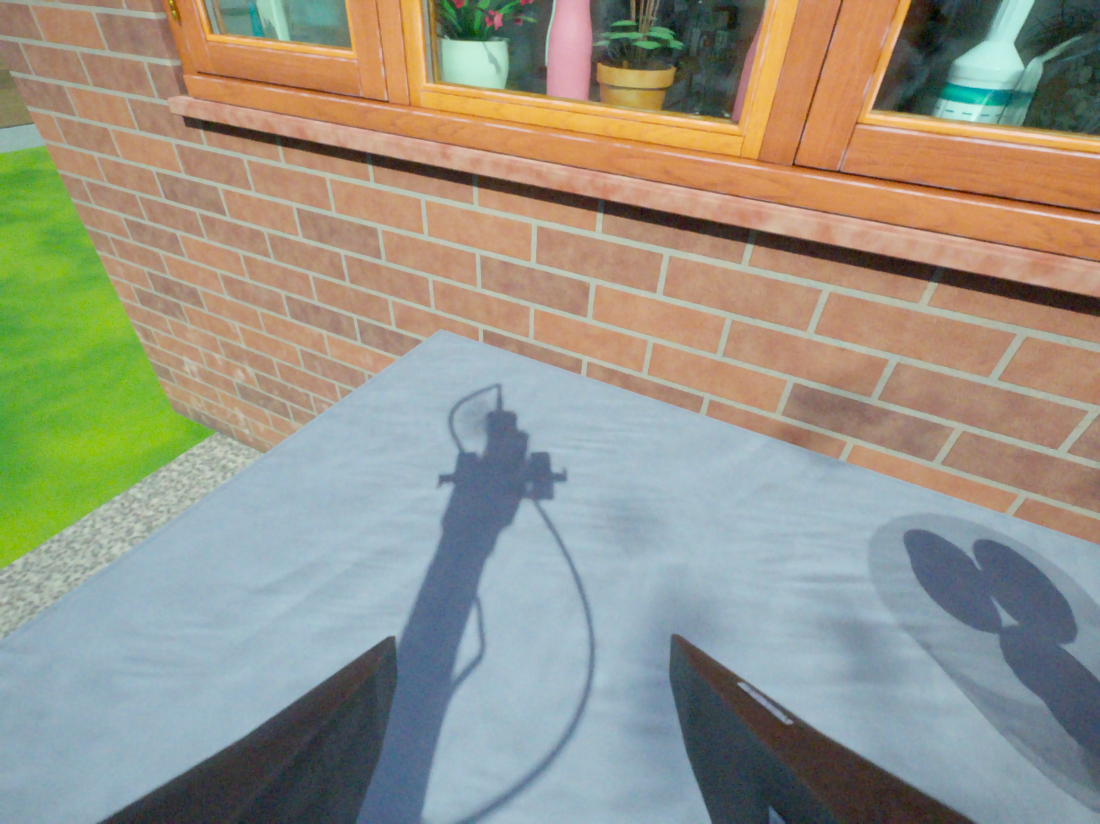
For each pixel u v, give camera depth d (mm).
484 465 760
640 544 665
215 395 1782
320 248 1173
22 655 532
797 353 816
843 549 670
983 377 718
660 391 966
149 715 495
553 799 456
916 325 722
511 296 1006
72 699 503
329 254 1171
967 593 628
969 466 788
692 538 675
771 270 769
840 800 66
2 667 522
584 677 536
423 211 994
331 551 640
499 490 725
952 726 514
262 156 1106
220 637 554
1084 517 754
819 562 654
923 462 816
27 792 446
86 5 1106
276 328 1413
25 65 1305
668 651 560
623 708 515
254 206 1199
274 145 1075
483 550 649
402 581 612
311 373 1451
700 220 777
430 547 649
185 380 1825
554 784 465
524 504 707
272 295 1344
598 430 828
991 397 727
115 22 1094
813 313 774
